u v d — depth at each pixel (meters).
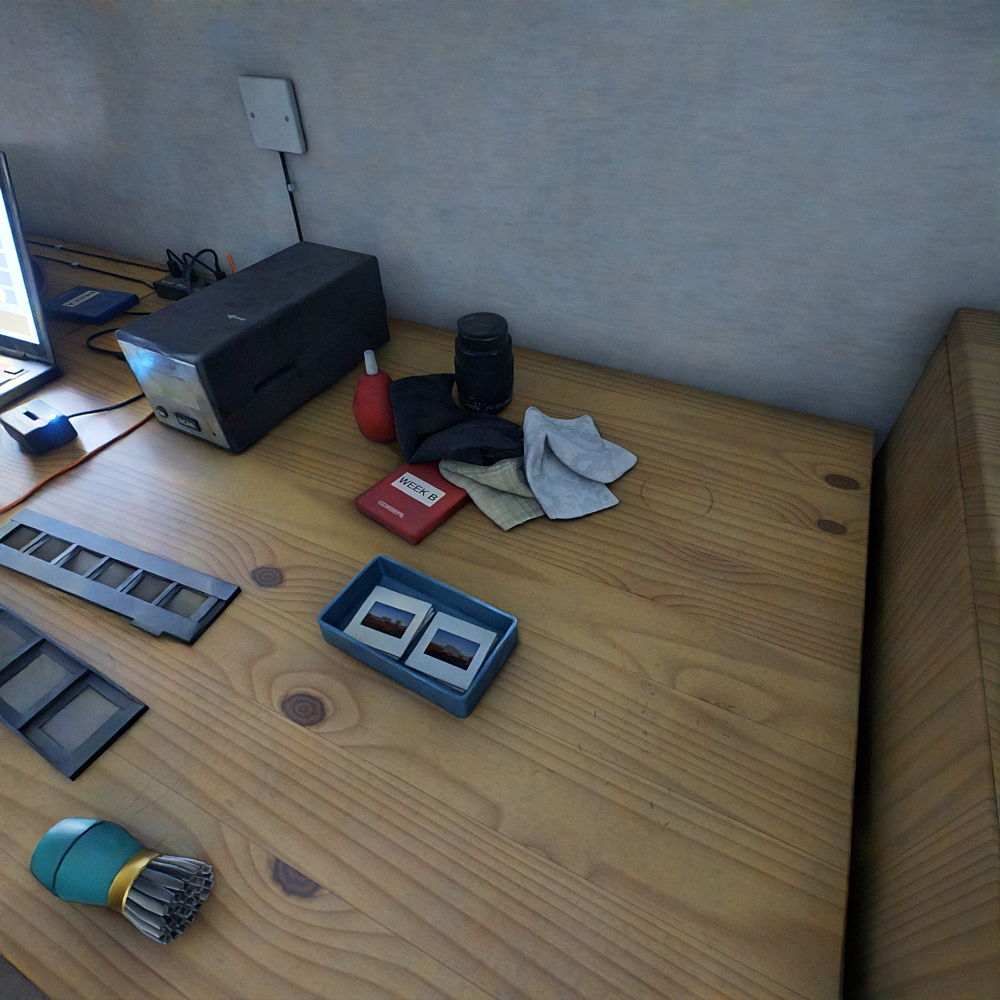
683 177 0.558
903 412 0.587
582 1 0.508
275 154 0.747
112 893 0.300
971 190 0.473
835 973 0.296
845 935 0.308
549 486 0.541
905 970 0.269
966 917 0.239
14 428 0.594
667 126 0.538
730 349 0.643
